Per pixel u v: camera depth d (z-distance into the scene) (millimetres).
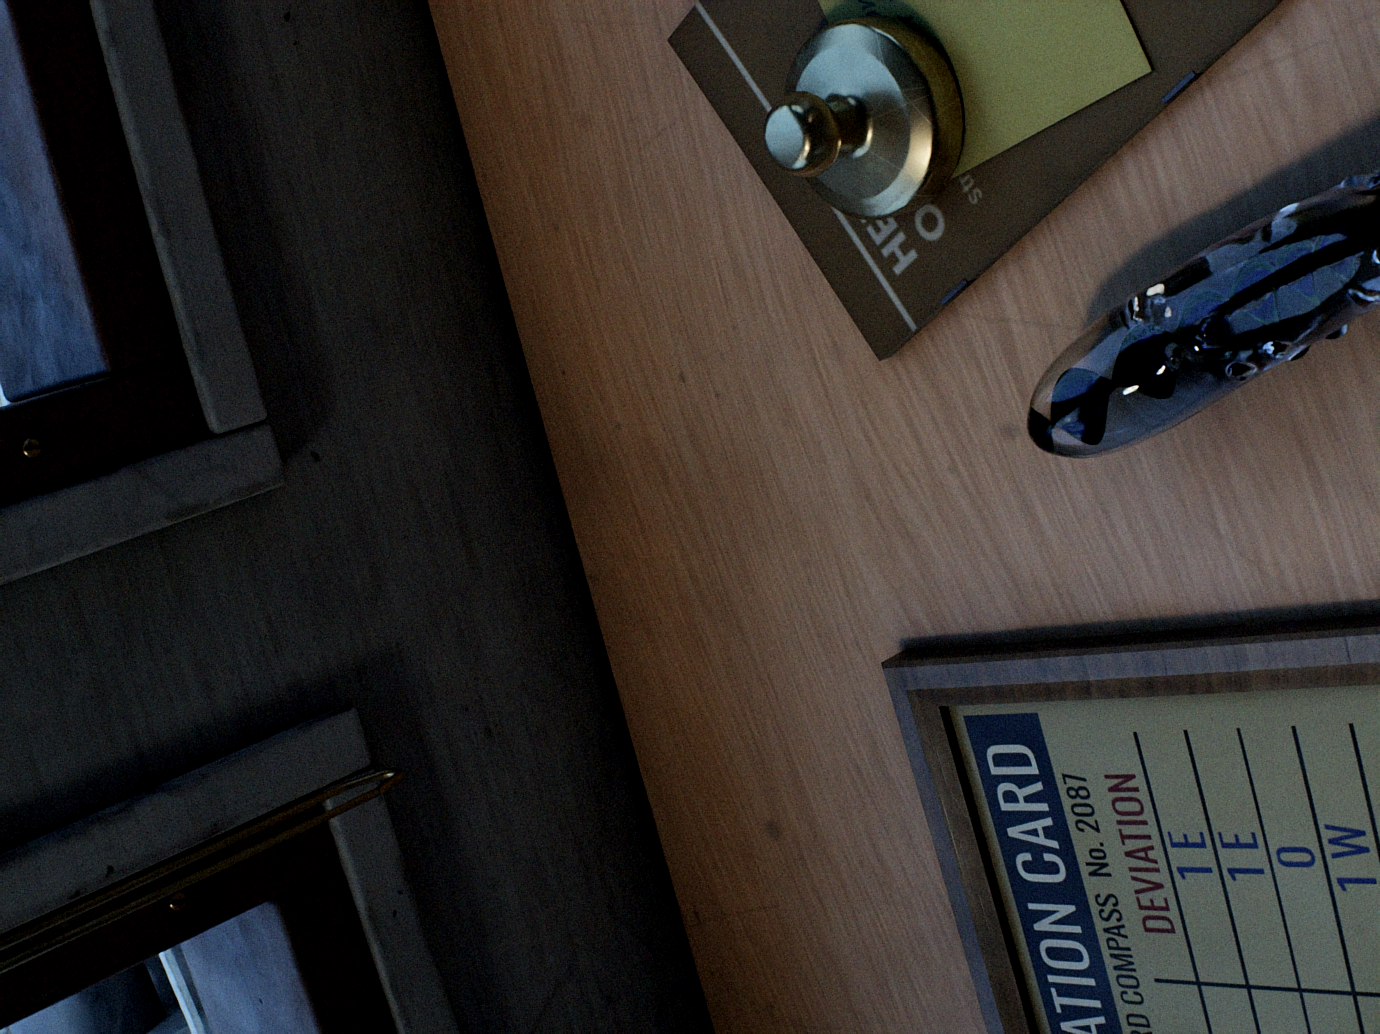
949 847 576
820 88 509
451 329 662
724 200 580
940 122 490
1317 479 458
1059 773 545
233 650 599
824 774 626
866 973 641
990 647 551
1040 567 532
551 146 631
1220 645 480
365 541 634
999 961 578
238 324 596
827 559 595
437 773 647
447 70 659
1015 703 549
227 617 598
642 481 649
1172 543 497
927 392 544
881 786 608
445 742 650
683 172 589
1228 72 442
